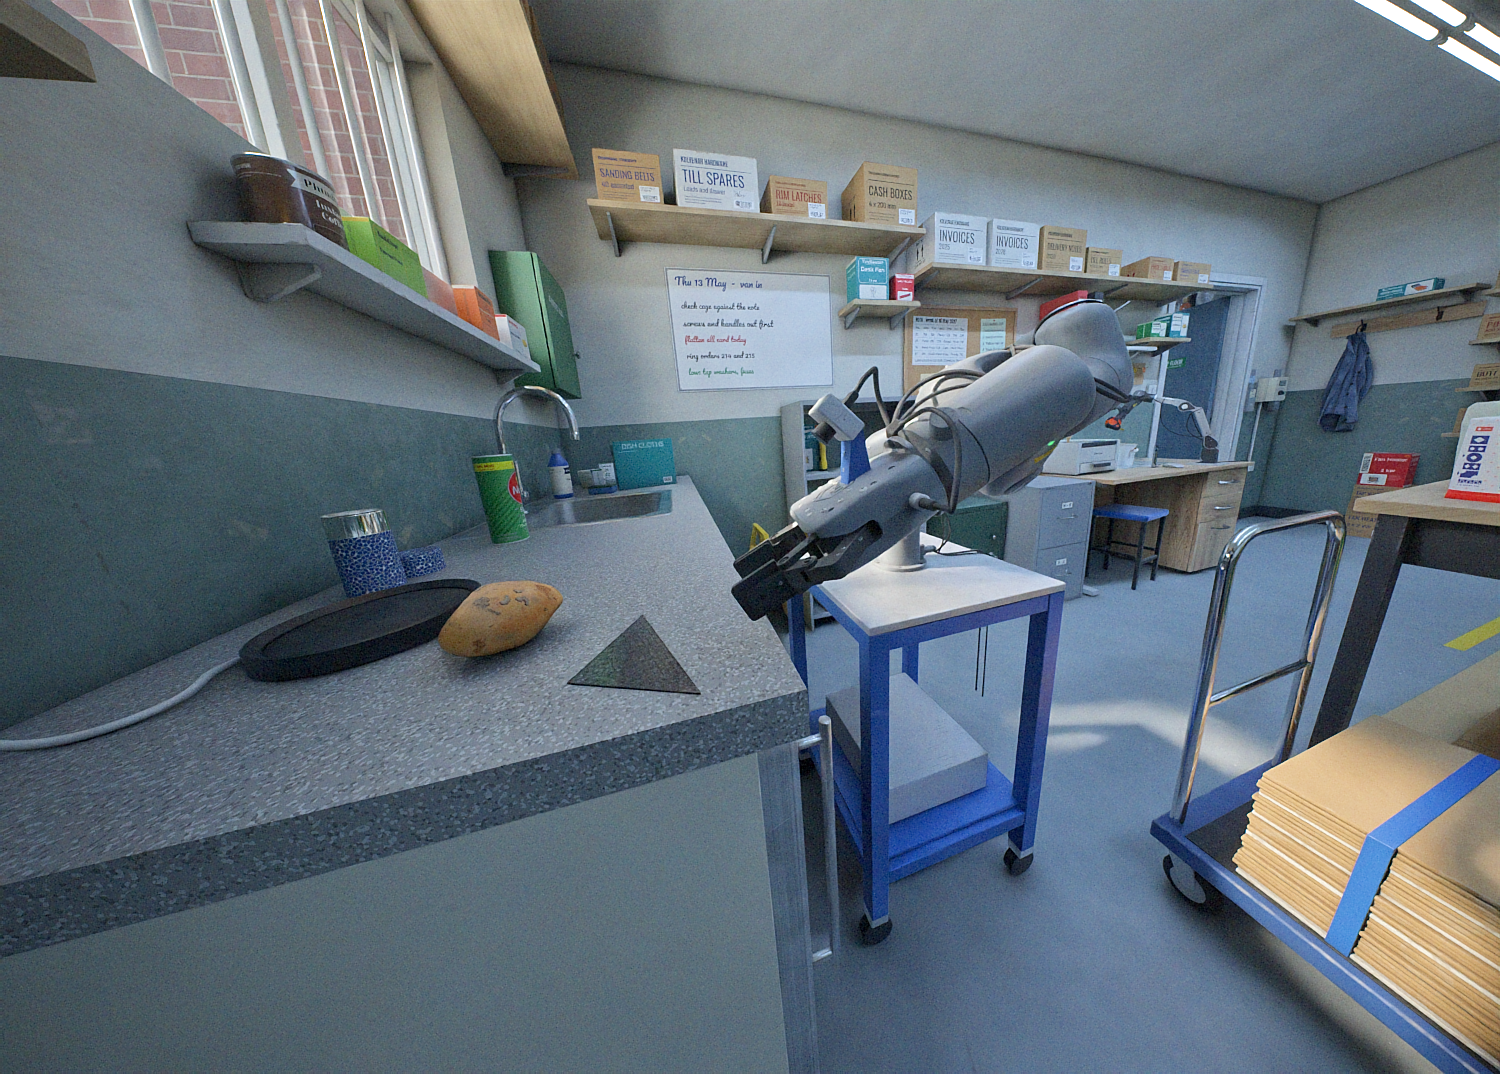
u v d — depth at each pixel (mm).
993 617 681
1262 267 2976
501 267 1252
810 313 2044
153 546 361
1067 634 1863
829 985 727
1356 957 585
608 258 1738
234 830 179
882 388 2255
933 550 883
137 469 356
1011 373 271
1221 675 1495
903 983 722
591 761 224
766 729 255
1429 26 1485
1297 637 1698
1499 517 677
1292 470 3367
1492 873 499
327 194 500
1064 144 2227
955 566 838
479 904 222
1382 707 1274
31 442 293
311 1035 209
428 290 880
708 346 1933
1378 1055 587
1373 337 2871
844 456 294
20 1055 170
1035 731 781
